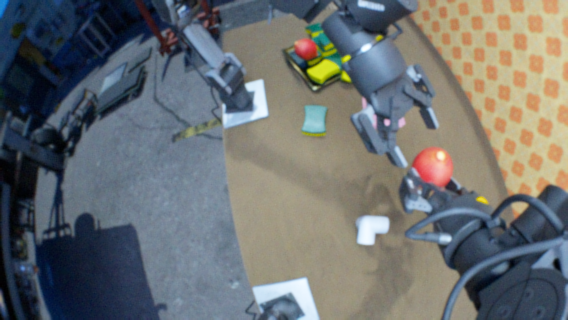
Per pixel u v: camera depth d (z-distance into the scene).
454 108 0.625
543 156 0.356
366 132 0.232
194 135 1.495
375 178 0.543
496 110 0.520
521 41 0.326
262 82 0.627
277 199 0.523
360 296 0.440
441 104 0.628
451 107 0.626
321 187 0.535
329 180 0.541
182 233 1.237
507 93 0.452
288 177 0.542
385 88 0.232
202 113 1.562
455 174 0.547
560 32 0.185
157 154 1.437
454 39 0.601
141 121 1.551
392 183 0.539
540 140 0.360
